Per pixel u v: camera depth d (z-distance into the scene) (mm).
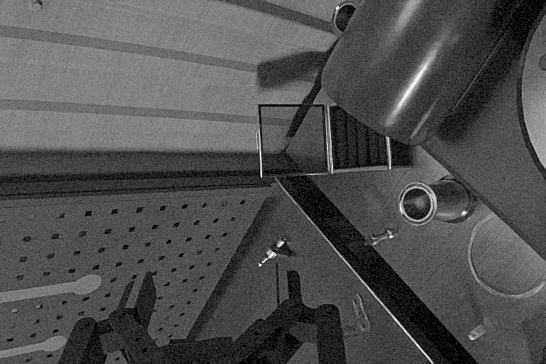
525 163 414
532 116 303
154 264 763
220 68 643
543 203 403
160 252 750
